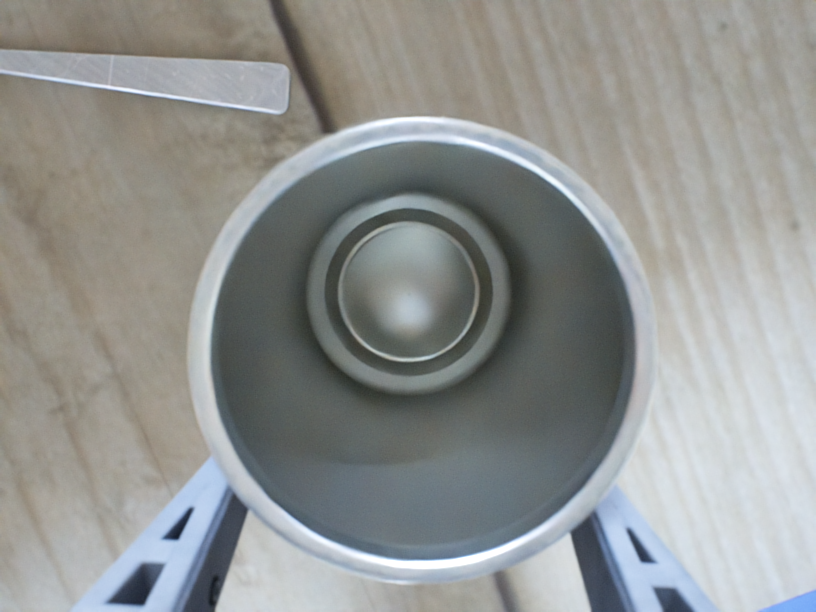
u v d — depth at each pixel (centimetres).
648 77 18.6
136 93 18.5
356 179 13.5
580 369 11.0
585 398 10.2
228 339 10.0
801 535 20.0
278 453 10.1
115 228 18.8
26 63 18.0
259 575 19.9
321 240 18.1
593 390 10.0
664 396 19.5
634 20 18.5
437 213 18.5
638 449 19.7
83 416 19.3
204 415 7.0
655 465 19.7
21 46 18.3
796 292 19.3
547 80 18.6
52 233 18.8
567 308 12.3
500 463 11.3
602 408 9.4
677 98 18.7
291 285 15.7
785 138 18.8
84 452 19.4
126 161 18.6
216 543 8.1
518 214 13.3
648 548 8.1
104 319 19.1
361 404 16.3
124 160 18.6
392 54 18.5
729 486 19.8
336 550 7.2
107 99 18.5
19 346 19.1
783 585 20.1
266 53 18.4
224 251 6.8
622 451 7.1
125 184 18.7
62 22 18.2
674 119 18.7
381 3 18.3
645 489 19.8
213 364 7.1
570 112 18.7
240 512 9.3
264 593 19.9
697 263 19.1
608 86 18.6
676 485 19.8
